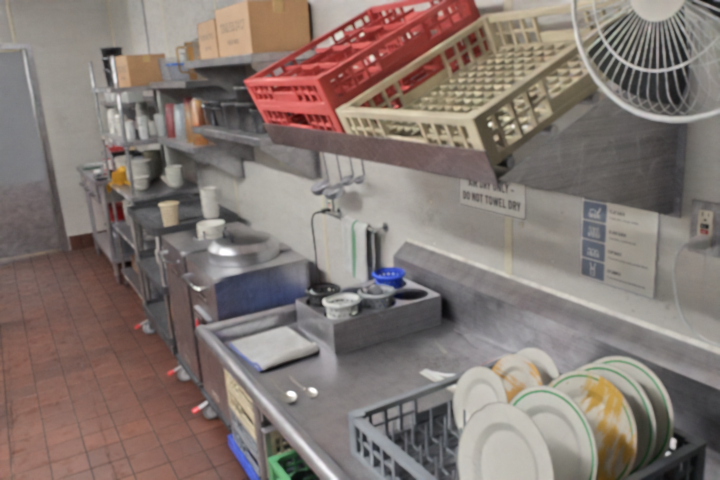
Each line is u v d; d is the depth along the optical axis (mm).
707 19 965
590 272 1635
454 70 1692
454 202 2085
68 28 6347
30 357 4182
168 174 4541
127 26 5895
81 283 5637
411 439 1427
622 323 1563
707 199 1332
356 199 2663
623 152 1286
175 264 3243
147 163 4758
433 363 1831
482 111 1108
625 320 1563
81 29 6405
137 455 3017
